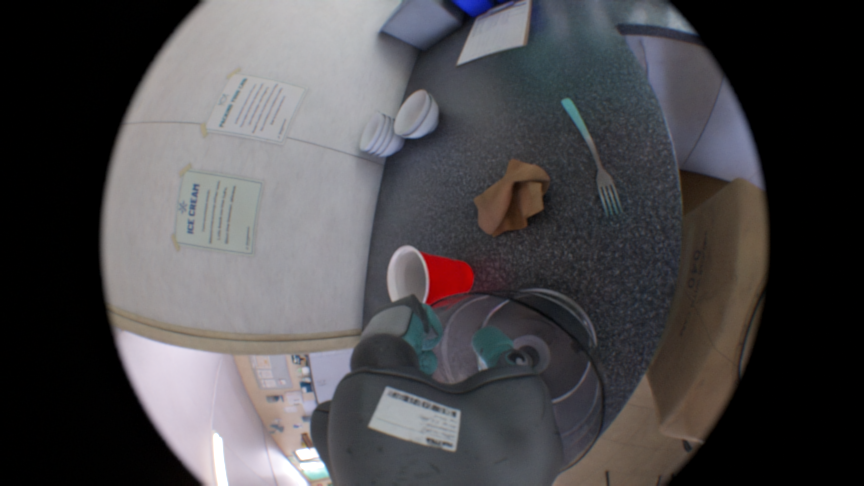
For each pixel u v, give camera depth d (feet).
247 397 4.880
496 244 0.934
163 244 0.441
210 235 0.871
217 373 2.823
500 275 0.899
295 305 1.533
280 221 1.374
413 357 0.191
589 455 1.227
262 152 1.125
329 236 1.732
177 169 0.476
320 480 6.809
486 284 0.951
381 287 1.751
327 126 1.498
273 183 1.268
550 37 0.615
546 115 0.738
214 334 0.854
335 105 1.487
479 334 0.441
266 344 1.273
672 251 0.319
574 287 0.631
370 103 1.737
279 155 1.250
